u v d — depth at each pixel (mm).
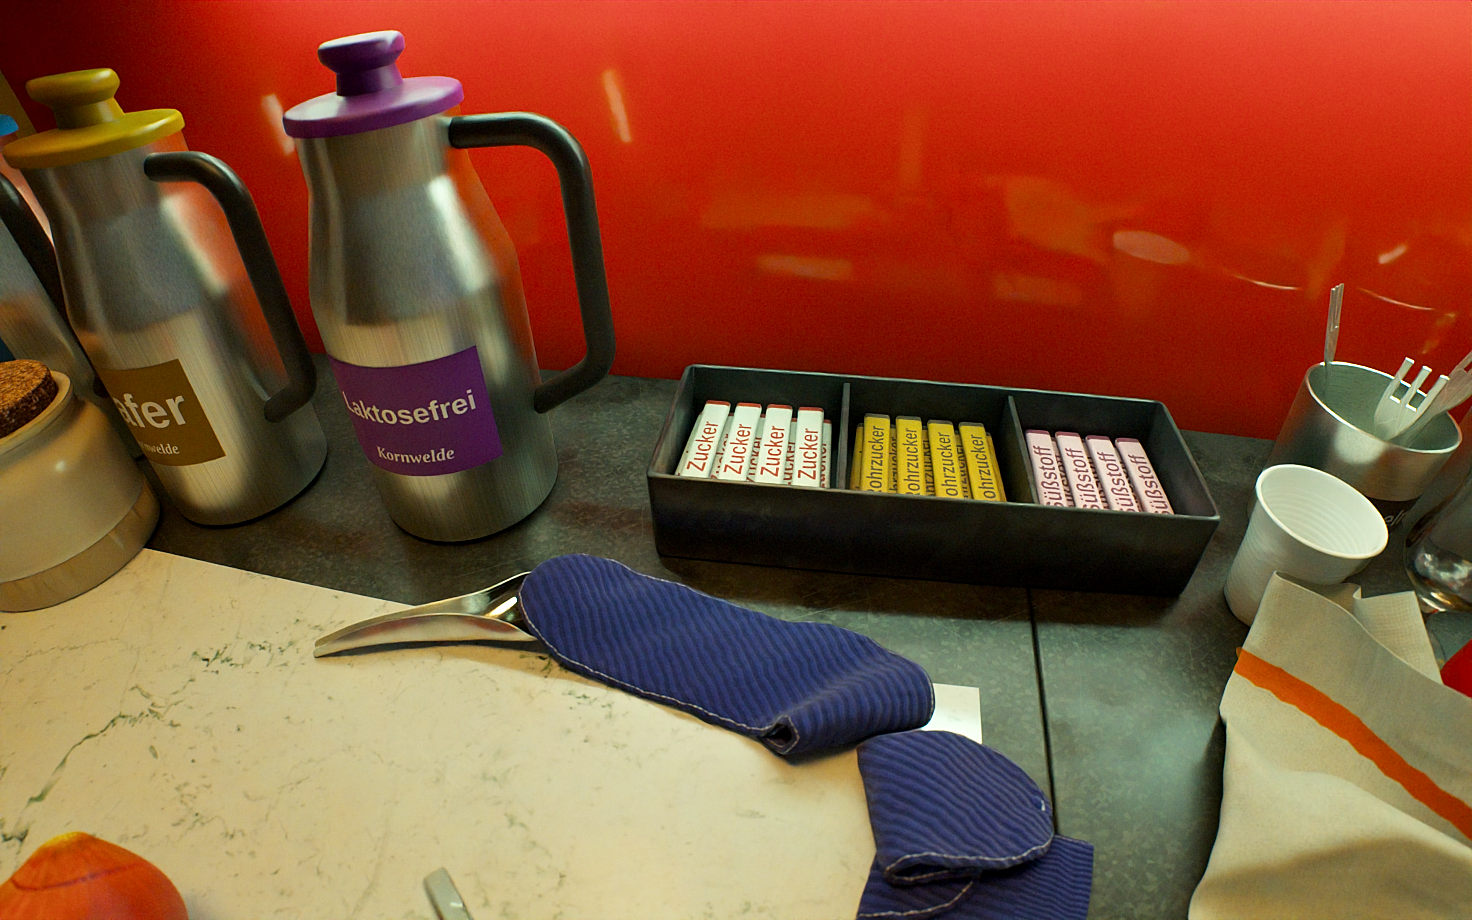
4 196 336
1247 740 298
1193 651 351
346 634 344
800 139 429
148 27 434
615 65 417
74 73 304
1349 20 325
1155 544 358
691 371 458
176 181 320
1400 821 227
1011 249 447
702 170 451
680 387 438
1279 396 470
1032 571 381
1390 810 233
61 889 192
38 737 302
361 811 286
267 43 432
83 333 336
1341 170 372
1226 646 352
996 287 465
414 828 282
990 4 362
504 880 267
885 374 521
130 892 203
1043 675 345
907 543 379
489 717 327
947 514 364
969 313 480
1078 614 374
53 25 442
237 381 387
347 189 300
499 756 311
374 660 350
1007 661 352
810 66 401
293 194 504
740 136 434
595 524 432
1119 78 371
